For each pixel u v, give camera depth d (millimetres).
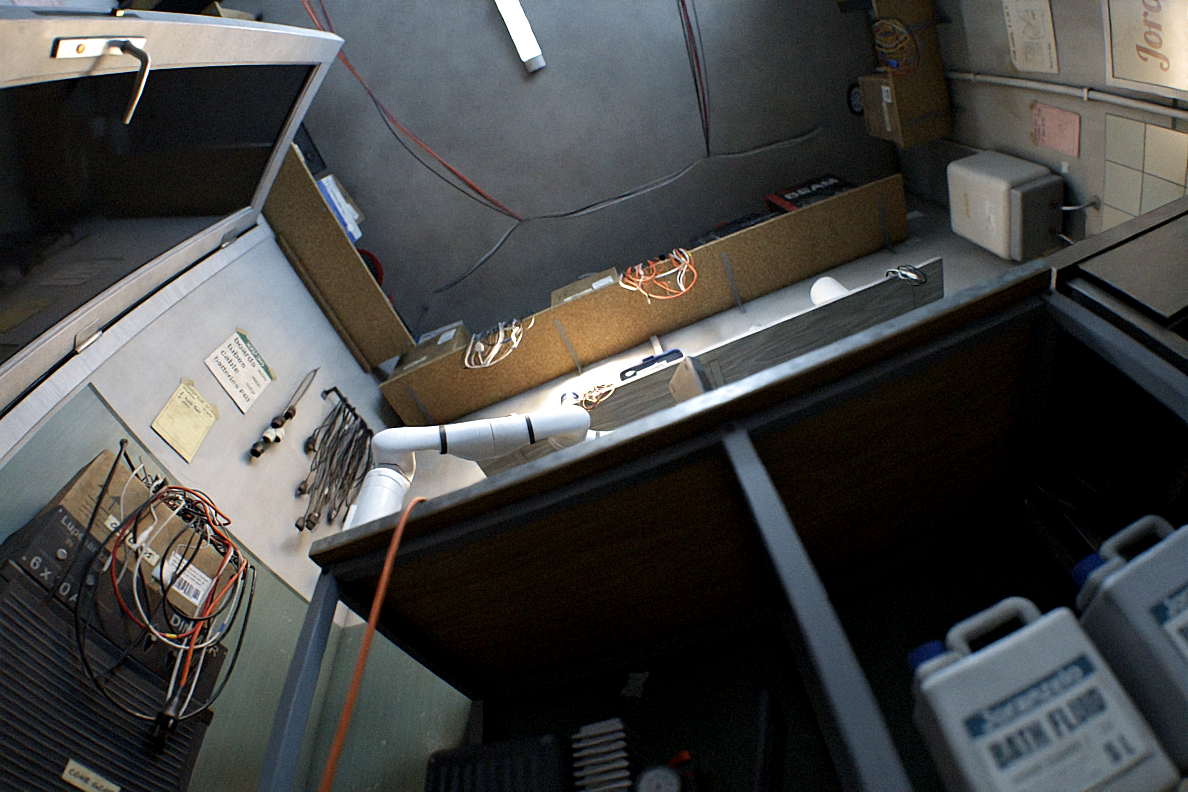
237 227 1597
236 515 1265
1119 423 662
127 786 470
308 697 638
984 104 1528
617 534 856
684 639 1042
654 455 755
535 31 1893
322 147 2033
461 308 2552
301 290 1954
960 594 893
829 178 2111
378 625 888
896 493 891
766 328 1507
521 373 2170
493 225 2343
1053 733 324
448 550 840
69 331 845
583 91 2055
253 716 1022
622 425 1645
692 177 2312
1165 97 802
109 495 682
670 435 751
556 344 2114
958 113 1699
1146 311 574
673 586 957
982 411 806
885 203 1902
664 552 896
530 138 2145
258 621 1185
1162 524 437
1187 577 344
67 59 467
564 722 1022
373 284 2049
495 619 964
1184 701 277
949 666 443
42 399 778
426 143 2098
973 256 1733
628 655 1060
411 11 1779
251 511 1326
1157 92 774
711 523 867
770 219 1928
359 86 1917
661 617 1014
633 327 2108
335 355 2057
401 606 919
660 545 884
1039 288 676
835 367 717
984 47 1374
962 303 685
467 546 838
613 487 754
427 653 976
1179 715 281
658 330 2127
